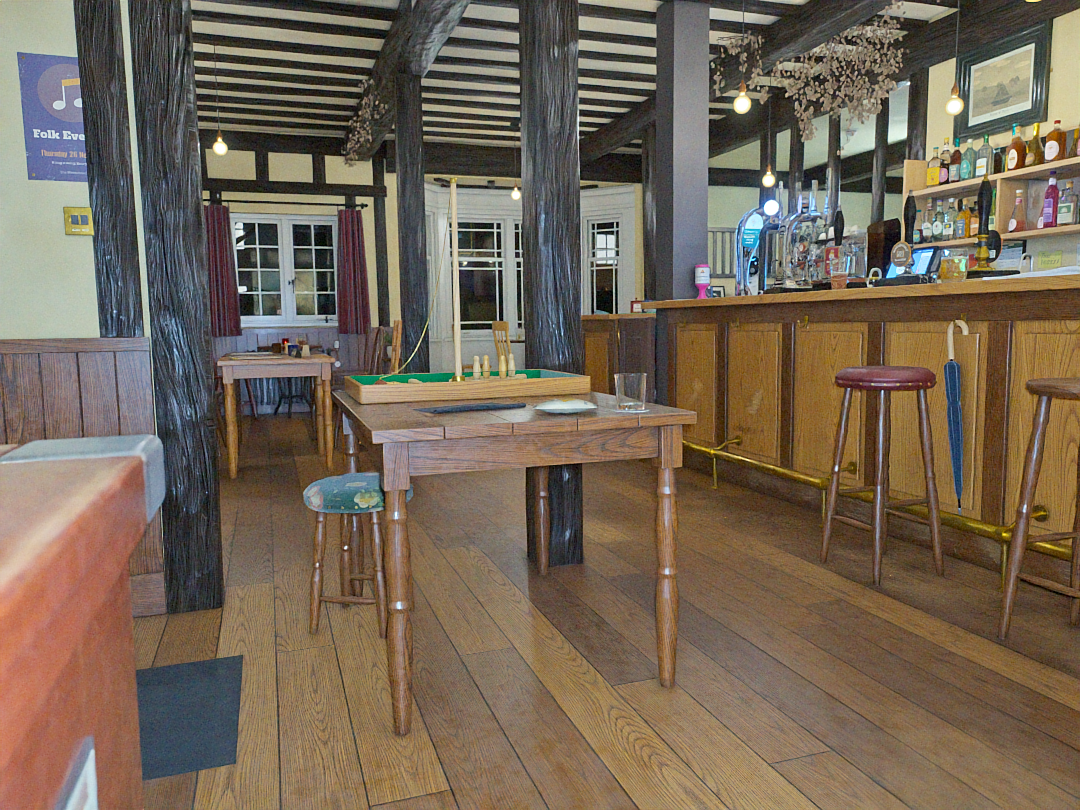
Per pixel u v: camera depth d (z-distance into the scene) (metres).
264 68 6.430
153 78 2.516
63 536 0.422
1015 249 5.062
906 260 3.742
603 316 6.065
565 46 2.936
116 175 2.509
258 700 2.042
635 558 3.197
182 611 2.678
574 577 2.972
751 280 6.532
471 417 1.942
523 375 2.856
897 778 1.658
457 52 6.107
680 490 4.455
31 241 2.462
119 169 2.510
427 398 2.356
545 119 2.939
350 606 2.706
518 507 4.107
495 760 1.743
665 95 5.241
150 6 2.498
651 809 1.562
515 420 1.871
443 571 3.069
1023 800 1.582
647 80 6.765
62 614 0.405
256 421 8.008
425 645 2.368
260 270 8.669
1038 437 2.268
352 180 8.794
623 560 3.173
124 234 2.530
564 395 2.485
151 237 2.550
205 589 2.695
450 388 2.376
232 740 1.841
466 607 2.677
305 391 8.836
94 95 2.471
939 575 2.926
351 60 6.260
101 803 0.611
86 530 0.464
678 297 5.281
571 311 3.032
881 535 2.829
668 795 1.607
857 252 5.928
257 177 8.472
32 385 2.498
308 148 8.598
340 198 8.770
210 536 2.685
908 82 5.978
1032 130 4.922
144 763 1.753
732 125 7.905
